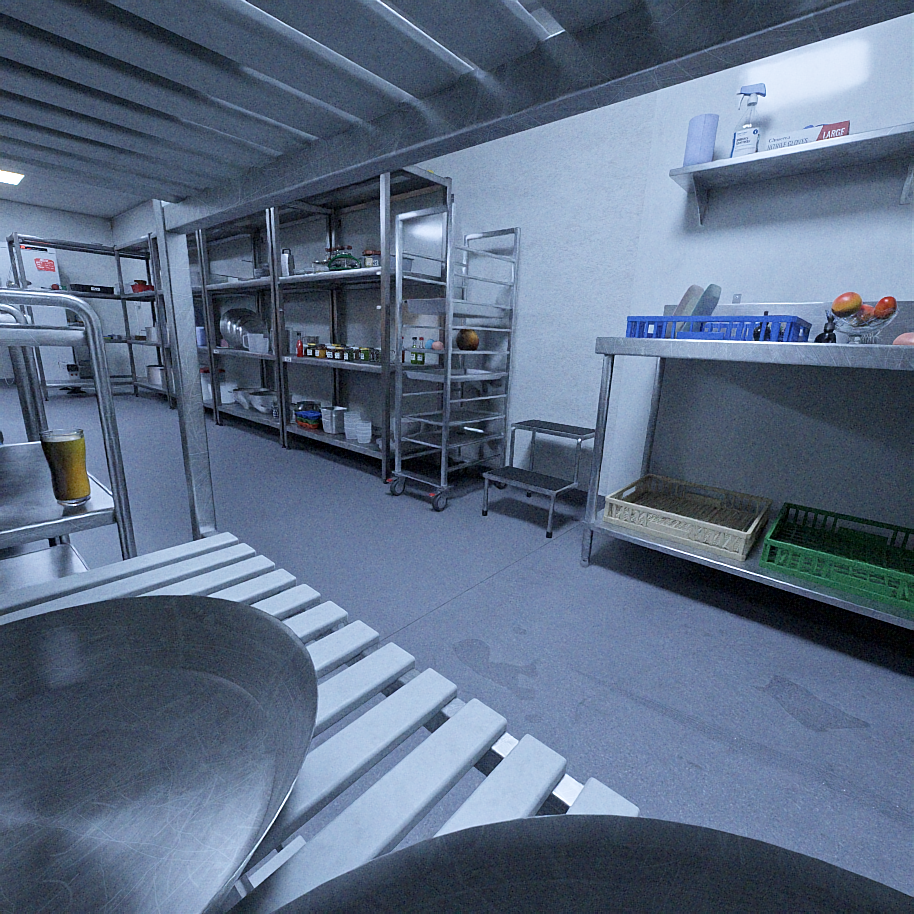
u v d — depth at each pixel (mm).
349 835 245
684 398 2128
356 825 251
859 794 948
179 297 548
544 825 118
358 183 2849
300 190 354
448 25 196
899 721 1142
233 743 289
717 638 1441
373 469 3117
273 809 229
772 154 1582
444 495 2392
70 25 206
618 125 2117
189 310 558
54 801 250
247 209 416
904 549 1626
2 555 1781
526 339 2625
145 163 376
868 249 1644
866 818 900
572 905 119
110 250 5519
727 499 2081
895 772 1001
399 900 107
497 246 2647
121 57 228
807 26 155
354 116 299
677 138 1972
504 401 2662
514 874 116
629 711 1140
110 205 6311
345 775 279
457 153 2720
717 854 115
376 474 3007
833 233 1698
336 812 872
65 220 6710
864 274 1662
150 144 336
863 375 1710
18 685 316
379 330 3438
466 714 327
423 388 3236
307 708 270
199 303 5461
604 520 1835
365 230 3354
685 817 888
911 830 880
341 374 3782
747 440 1991
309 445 3714
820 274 1741
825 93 1649
